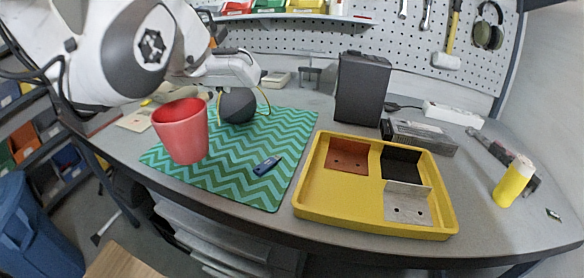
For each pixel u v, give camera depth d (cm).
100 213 102.4
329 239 22.2
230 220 25.8
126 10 10.9
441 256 18.3
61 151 111.1
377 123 44.9
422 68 63.2
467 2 43.4
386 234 21.8
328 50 71.7
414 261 19.6
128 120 45.8
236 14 59.8
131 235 95.6
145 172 30.1
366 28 63.0
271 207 26.0
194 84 34.9
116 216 102.4
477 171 31.8
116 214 103.0
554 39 21.7
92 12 9.4
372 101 42.6
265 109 52.7
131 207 76.2
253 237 35.9
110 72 11.0
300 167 33.8
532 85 38.1
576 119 16.6
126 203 75.6
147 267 28.3
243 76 30.0
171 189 27.7
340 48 69.9
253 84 32.3
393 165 33.4
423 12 52.6
